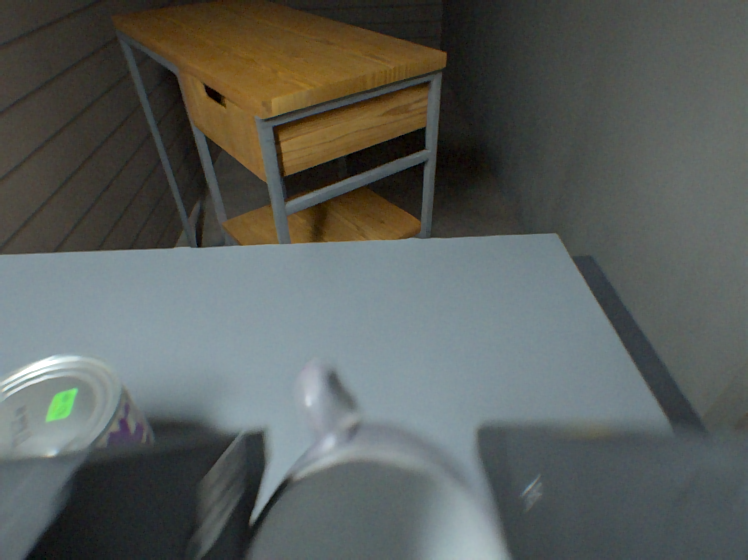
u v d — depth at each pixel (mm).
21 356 505
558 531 78
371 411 441
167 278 601
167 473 70
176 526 72
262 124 931
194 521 80
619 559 59
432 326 524
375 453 110
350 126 1097
